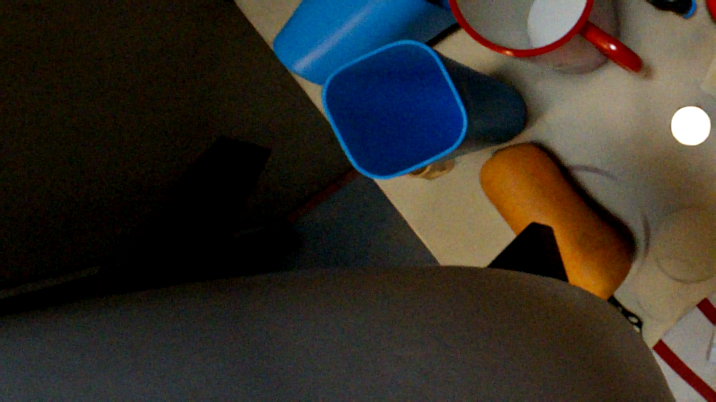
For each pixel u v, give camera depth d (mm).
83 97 459
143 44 450
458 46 274
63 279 701
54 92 434
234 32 510
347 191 1115
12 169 480
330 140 898
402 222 1125
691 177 284
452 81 178
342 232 1117
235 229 979
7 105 416
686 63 282
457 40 274
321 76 229
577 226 237
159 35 453
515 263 67
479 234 277
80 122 483
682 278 285
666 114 282
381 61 184
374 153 188
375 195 1120
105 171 572
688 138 261
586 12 187
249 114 658
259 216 1000
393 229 1124
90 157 535
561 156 279
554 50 188
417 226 274
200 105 577
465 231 276
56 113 455
